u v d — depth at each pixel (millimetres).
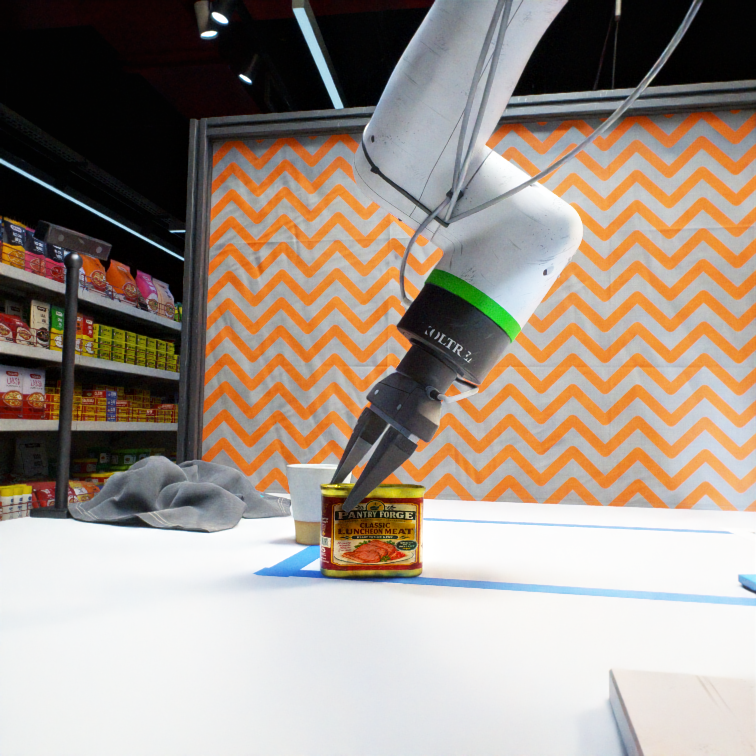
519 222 648
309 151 1536
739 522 1152
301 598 583
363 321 1485
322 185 1525
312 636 477
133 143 7111
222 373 1537
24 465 2867
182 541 855
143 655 431
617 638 487
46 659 420
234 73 4087
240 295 1542
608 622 528
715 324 1352
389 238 1487
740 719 311
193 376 1507
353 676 402
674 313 1368
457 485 1423
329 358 1494
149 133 6858
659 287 1376
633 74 5546
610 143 1414
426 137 614
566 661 436
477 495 1414
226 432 1526
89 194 7378
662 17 4780
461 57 561
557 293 1413
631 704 326
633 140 1406
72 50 5356
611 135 1415
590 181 1416
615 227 1401
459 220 656
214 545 831
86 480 3146
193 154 1545
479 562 757
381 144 645
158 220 6256
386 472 643
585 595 614
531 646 465
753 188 1357
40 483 2773
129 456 3370
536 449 1399
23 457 2873
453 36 555
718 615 555
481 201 647
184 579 645
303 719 342
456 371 673
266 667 414
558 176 1429
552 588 638
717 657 450
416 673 409
